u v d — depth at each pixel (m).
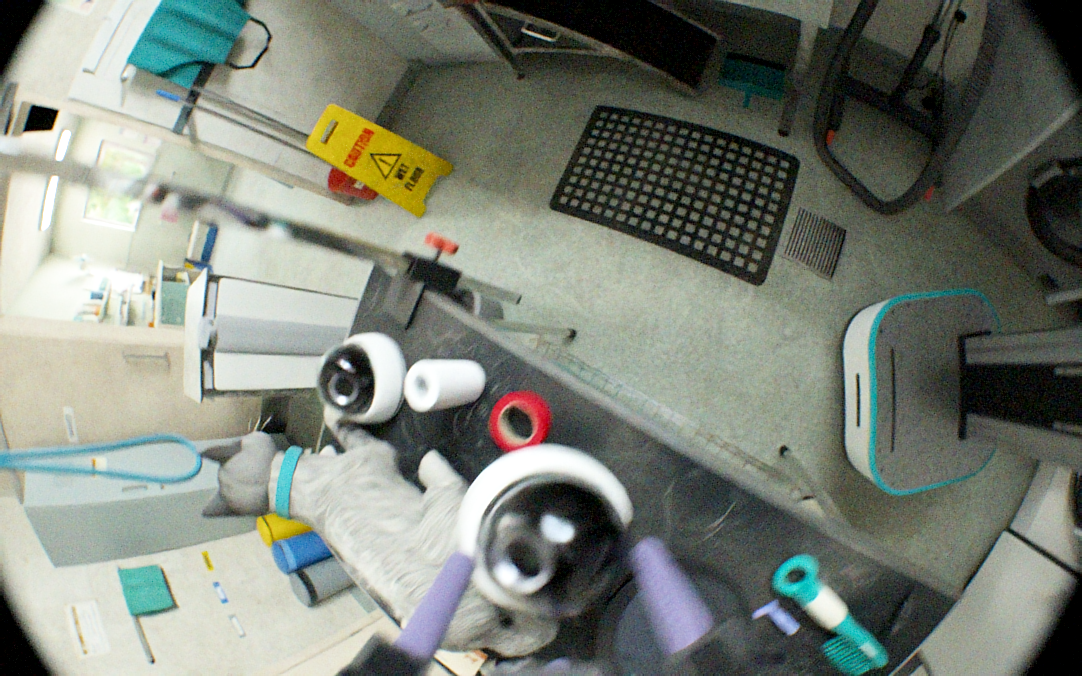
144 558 0.774
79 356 0.649
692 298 0.990
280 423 1.953
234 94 0.934
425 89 1.630
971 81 0.172
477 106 1.431
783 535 0.224
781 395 0.851
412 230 1.529
